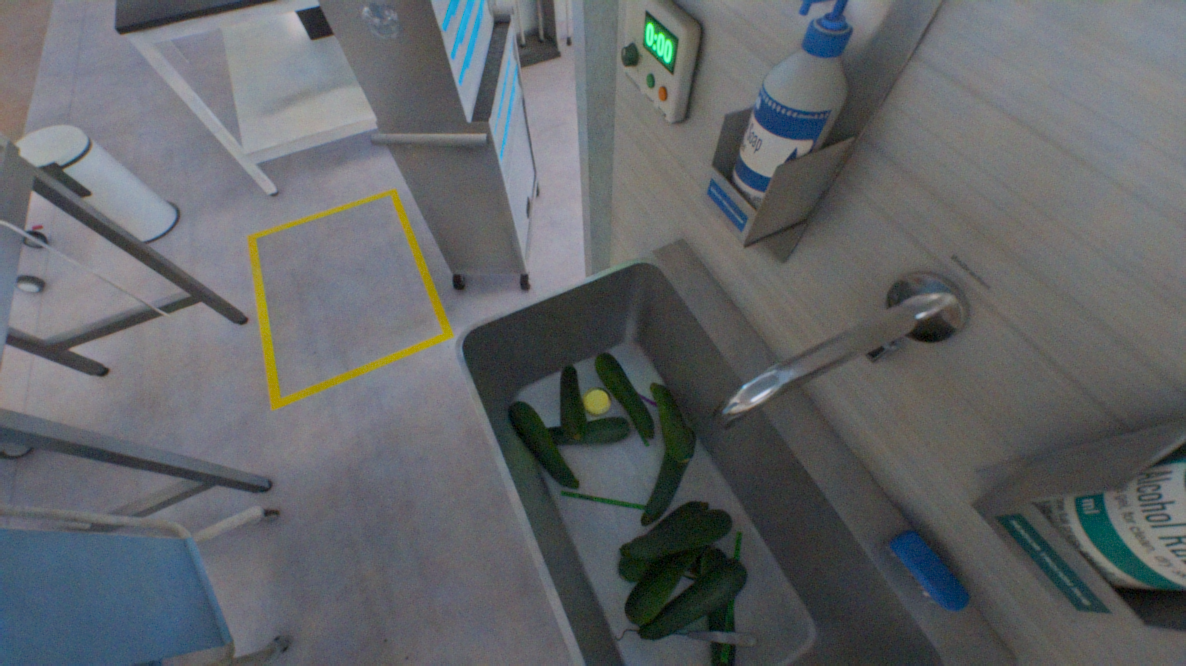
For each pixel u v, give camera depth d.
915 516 0.510
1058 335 0.306
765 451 0.625
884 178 0.375
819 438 0.576
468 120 1.162
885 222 0.391
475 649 1.211
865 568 0.521
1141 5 0.217
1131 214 0.250
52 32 2.851
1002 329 0.338
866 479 0.550
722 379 0.662
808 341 0.557
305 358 1.661
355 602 1.268
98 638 0.819
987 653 0.462
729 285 0.674
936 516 0.480
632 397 0.795
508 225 1.495
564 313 0.738
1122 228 0.255
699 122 0.576
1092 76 0.241
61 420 1.548
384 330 1.719
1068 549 0.272
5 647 0.695
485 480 1.434
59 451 0.887
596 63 0.799
